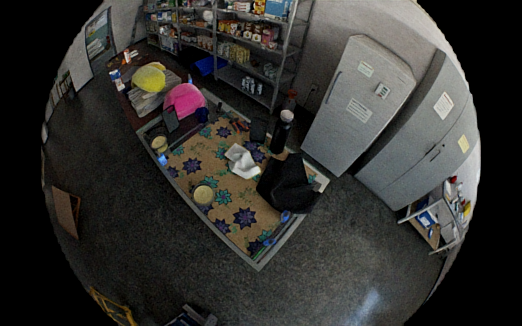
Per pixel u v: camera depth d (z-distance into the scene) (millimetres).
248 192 754
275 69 1901
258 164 834
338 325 961
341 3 1053
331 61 1630
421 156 1095
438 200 1003
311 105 2239
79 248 906
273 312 1087
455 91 499
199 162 804
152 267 1158
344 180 1893
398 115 1422
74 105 2148
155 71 848
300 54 1799
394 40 960
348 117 1309
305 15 1410
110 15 1751
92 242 1059
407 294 1008
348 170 1974
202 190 693
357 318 980
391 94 913
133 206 1439
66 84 2289
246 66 2053
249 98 2450
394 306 952
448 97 604
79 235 1011
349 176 1930
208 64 2502
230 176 785
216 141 878
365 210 1706
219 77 2534
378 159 1518
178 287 1110
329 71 1733
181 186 728
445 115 709
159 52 3241
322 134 1631
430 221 1248
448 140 769
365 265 1353
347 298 1153
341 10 1118
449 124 703
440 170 950
